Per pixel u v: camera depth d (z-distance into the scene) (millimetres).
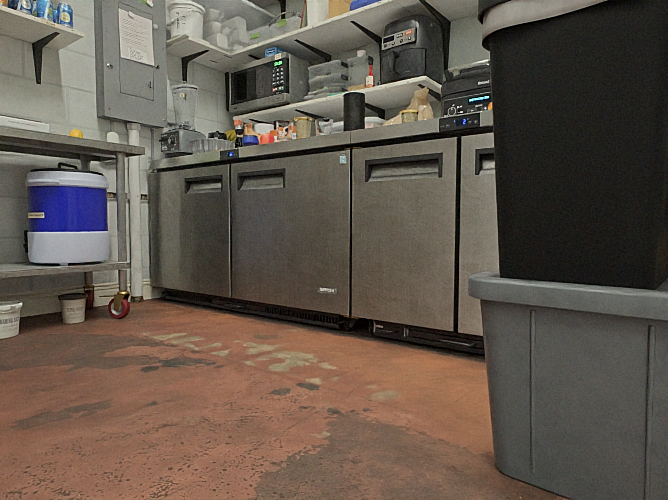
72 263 2167
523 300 768
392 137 1739
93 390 1281
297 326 2087
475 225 1561
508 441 835
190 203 2537
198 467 877
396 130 1727
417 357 1607
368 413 1130
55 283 2420
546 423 785
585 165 735
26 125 1888
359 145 1898
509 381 820
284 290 2124
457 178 1608
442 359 1584
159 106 2753
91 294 2456
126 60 2577
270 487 811
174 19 2680
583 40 722
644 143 685
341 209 1905
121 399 1216
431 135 1686
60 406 1168
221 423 1071
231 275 2367
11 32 2165
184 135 2718
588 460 747
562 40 742
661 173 693
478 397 1236
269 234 2169
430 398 1228
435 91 2335
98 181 2117
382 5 2266
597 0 698
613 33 695
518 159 804
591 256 741
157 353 1648
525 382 801
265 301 2205
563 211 763
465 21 2396
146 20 2664
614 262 720
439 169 1631
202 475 849
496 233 1519
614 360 705
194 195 2512
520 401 811
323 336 1905
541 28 761
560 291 729
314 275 2009
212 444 969
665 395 666
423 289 1691
